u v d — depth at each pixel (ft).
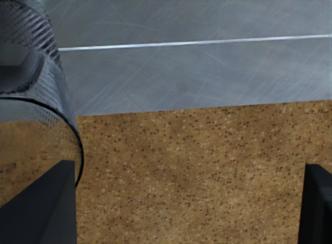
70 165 0.355
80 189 6.667
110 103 2.064
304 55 2.077
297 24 2.023
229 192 6.967
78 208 6.786
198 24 1.975
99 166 6.558
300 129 6.684
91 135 6.360
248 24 1.999
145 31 1.962
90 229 6.950
